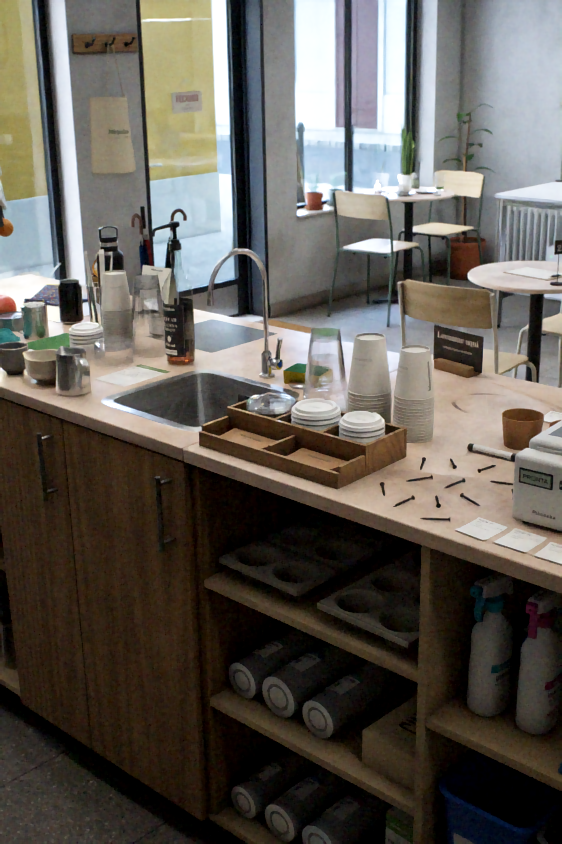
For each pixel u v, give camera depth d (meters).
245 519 2.274
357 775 2.061
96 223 5.998
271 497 2.320
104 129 5.846
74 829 2.552
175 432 2.203
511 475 1.956
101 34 5.731
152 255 6.336
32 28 8.474
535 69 7.723
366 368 2.152
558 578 1.596
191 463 2.113
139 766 2.541
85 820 2.582
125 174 6.070
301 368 2.496
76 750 2.839
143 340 2.879
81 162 5.839
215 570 2.240
